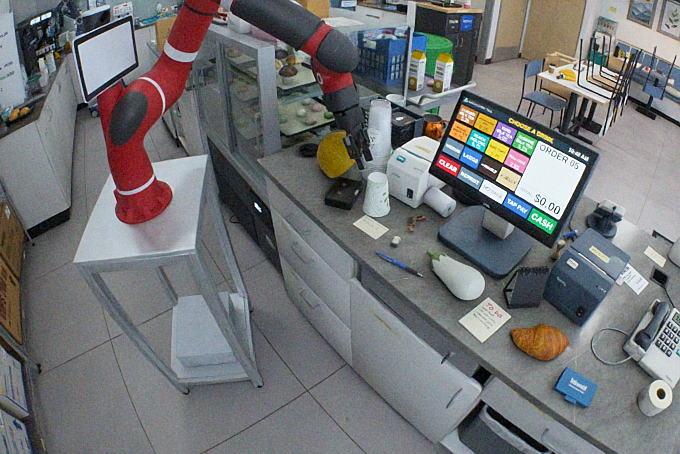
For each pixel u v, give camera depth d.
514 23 5.744
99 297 0.784
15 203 1.537
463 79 4.554
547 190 0.725
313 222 1.070
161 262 0.802
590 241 0.767
